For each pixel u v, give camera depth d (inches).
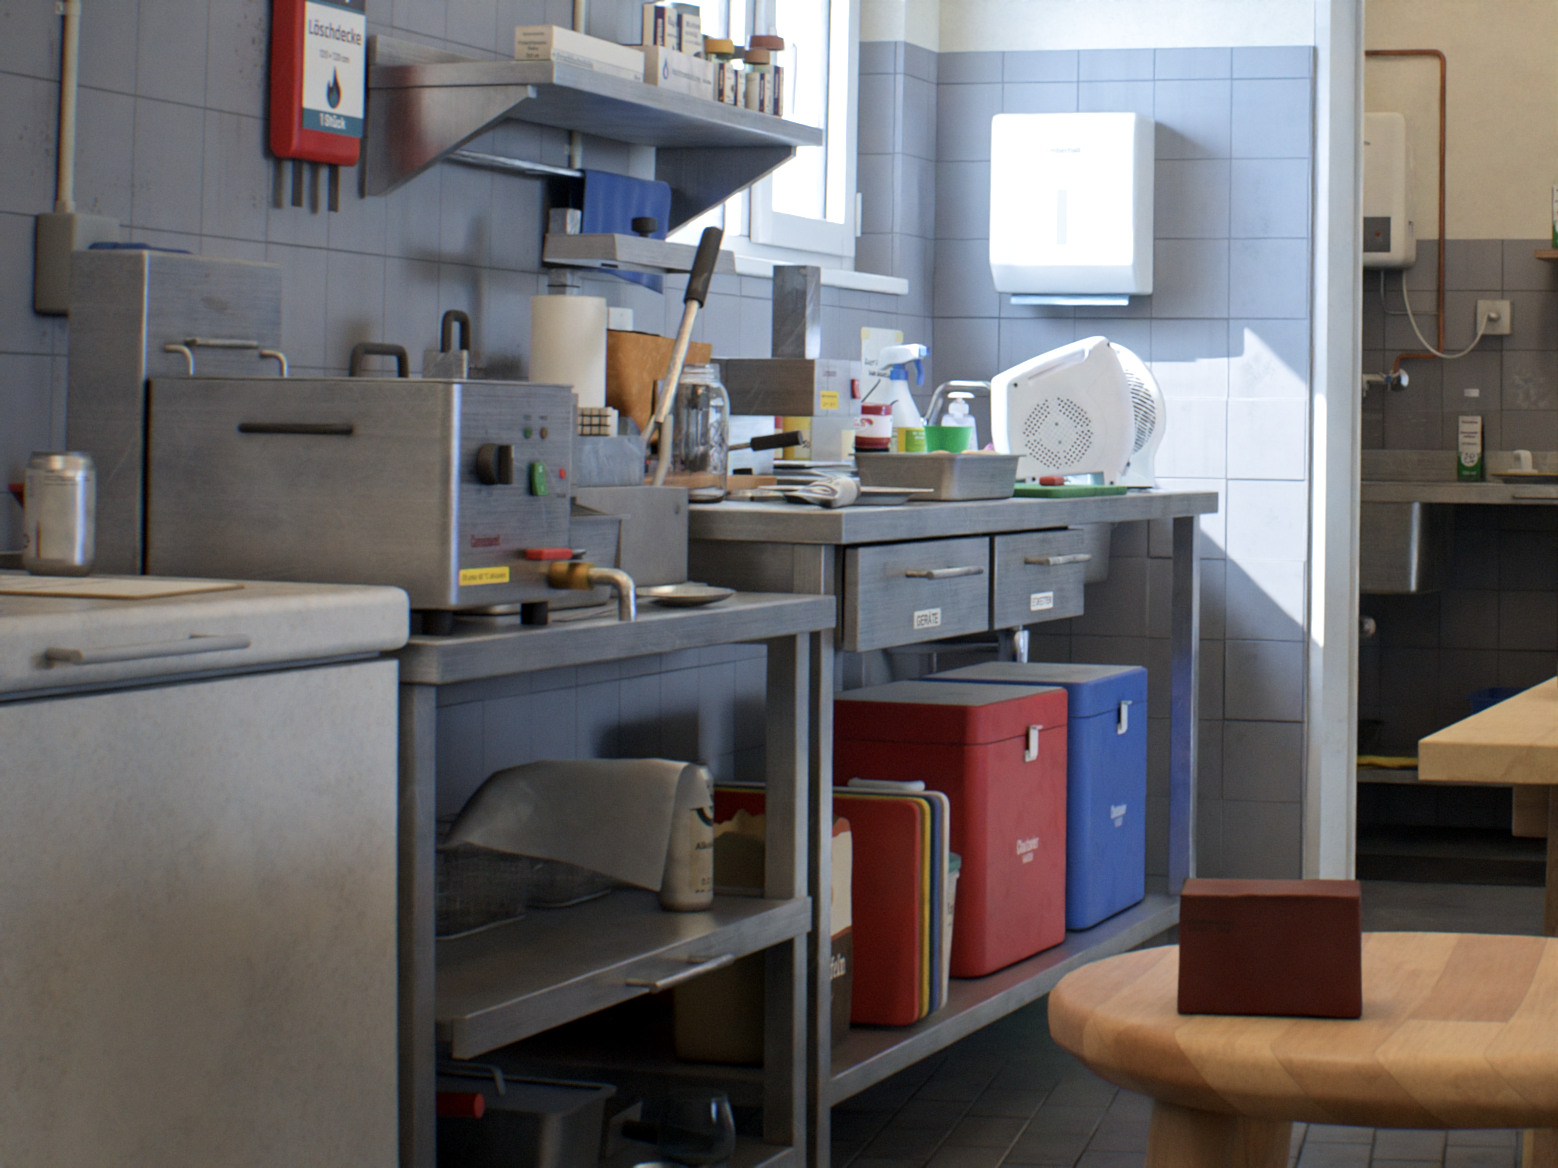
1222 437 244.01
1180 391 245.01
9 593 101.52
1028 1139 177.82
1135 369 219.59
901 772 185.99
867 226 243.96
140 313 120.84
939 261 250.37
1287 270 243.41
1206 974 52.62
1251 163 244.53
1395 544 307.45
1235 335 244.16
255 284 128.70
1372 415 329.81
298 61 155.45
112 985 95.42
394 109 164.32
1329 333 243.49
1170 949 59.23
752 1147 149.61
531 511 123.30
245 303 127.95
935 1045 169.32
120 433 120.79
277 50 155.60
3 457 134.71
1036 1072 196.91
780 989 150.54
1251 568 242.94
